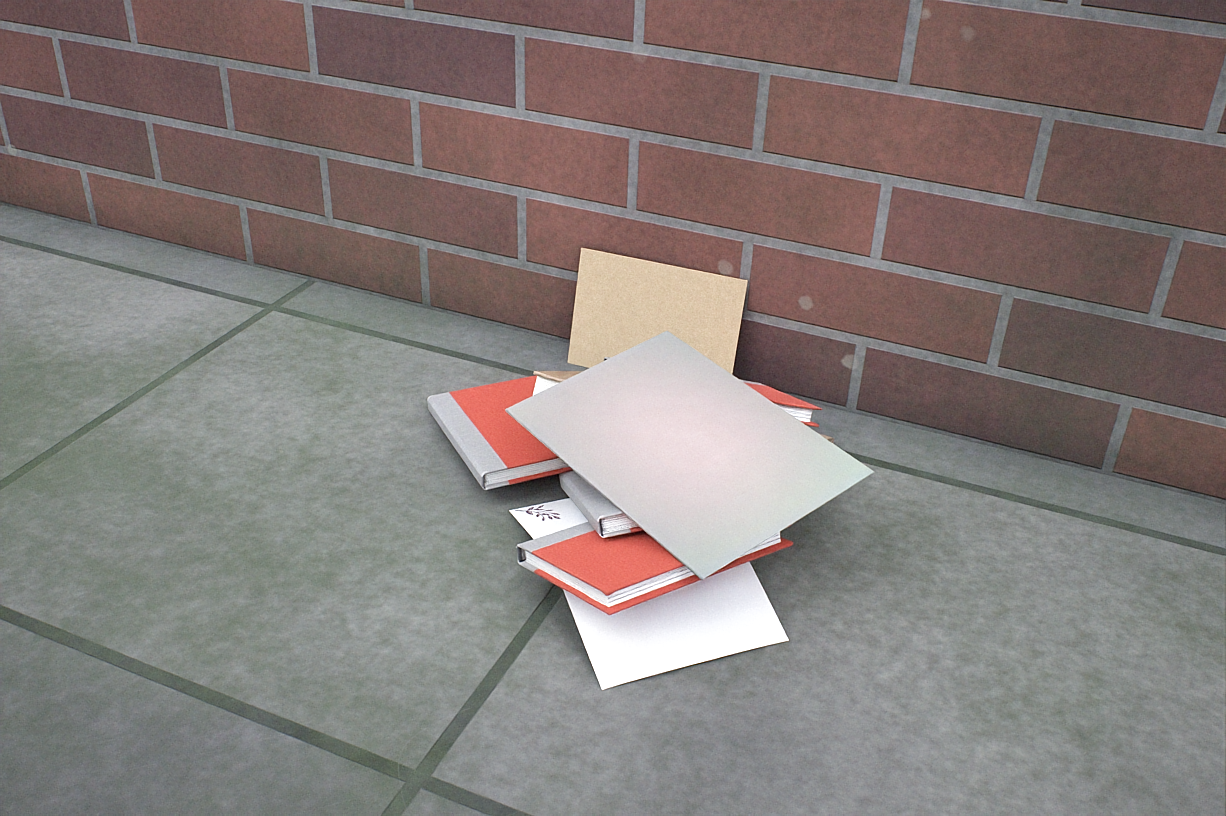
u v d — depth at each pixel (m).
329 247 1.242
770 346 1.085
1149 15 0.829
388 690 0.773
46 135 1.332
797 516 0.805
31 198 1.393
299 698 0.764
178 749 0.725
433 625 0.827
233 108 1.203
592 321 1.122
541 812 0.695
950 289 0.988
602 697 0.774
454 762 0.724
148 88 1.236
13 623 0.813
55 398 1.058
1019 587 0.882
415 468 0.986
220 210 1.279
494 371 1.125
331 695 0.767
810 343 1.066
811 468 0.843
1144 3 0.826
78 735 0.731
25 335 1.153
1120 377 0.965
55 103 1.302
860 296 1.024
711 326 1.083
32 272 1.270
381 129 1.142
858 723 0.762
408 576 0.870
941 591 0.876
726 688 0.785
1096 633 0.842
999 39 0.877
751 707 0.771
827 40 0.929
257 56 1.159
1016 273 0.958
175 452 0.994
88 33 1.233
